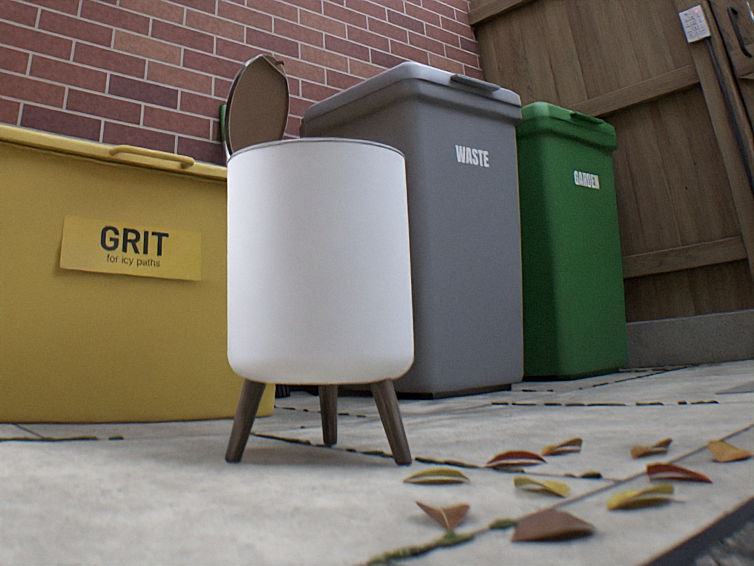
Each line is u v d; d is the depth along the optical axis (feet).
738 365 5.076
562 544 1.139
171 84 6.425
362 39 8.323
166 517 1.455
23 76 5.581
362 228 2.465
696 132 6.734
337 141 2.616
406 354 2.358
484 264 5.255
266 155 2.649
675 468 1.526
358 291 2.343
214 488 1.798
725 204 6.232
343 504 1.599
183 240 3.840
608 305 6.086
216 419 3.527
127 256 3.594
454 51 9.382
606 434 2.439
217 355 3.682
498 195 5.640
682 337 6.118
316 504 1.605
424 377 4.584
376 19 8.652
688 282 6.281
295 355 2.236
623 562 0.993
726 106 6.332
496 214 5.542
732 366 5.059
